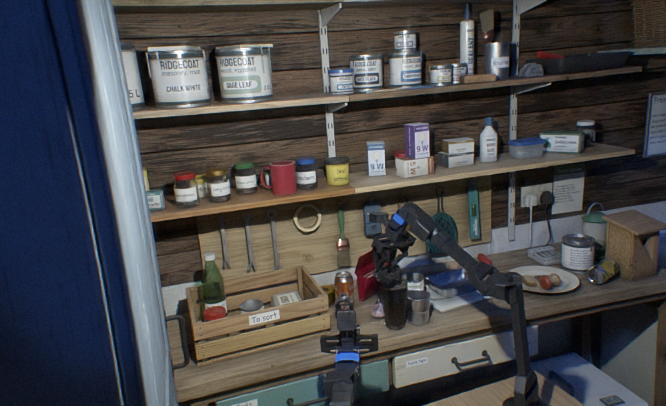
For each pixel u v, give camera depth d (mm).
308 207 1963
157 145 1805
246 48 1607
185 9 1616
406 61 1798
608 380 2279
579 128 2309
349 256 2059
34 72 601
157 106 1629
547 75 1964
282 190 1750
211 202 1719
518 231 2334
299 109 1923
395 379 1723
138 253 942
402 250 1616
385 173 1945
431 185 2135
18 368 664
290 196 1731
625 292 1908
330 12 1760
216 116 1842
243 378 1537
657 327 2076
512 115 2181
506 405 1497
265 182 1875
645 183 2482
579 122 2190
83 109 626
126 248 702
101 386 698
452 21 2029
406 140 1906
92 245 657
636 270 1963
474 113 2142
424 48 2018
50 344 669
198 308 1836
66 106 617
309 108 1933
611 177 2417
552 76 1920
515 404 1432
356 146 2021
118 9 1552
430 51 2028
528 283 1952
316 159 1984
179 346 1709
